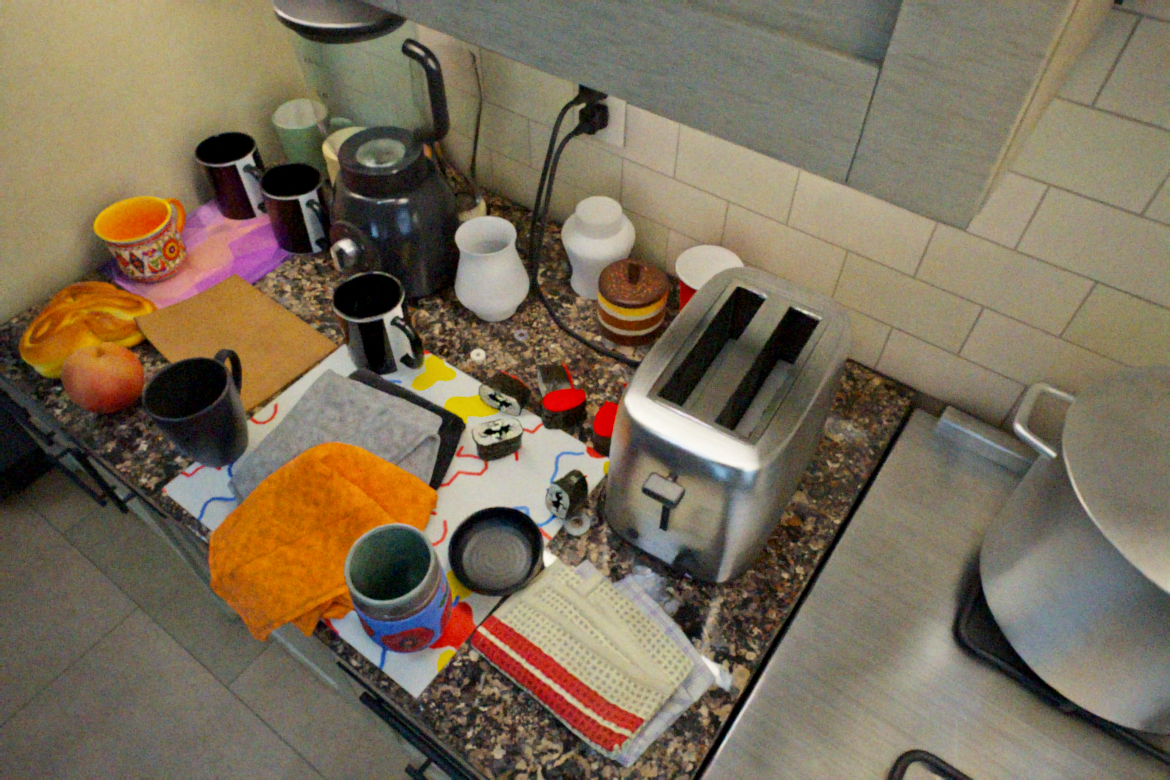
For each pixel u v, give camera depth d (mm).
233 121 1157
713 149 904
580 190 1080
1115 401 643
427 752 882
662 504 666
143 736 1557
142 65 1014
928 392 940
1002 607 713
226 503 840
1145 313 730
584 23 490
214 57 1088
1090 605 609
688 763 678
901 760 676
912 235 822
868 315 921
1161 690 609
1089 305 757
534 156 1092
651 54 475
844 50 412
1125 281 722
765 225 928
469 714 703
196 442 812
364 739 1556
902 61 390
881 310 906
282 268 1084
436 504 816
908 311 885
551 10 499
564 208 1123
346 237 972
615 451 718
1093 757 694
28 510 1887
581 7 484
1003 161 412
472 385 948
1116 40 612
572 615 738
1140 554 558
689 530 720
